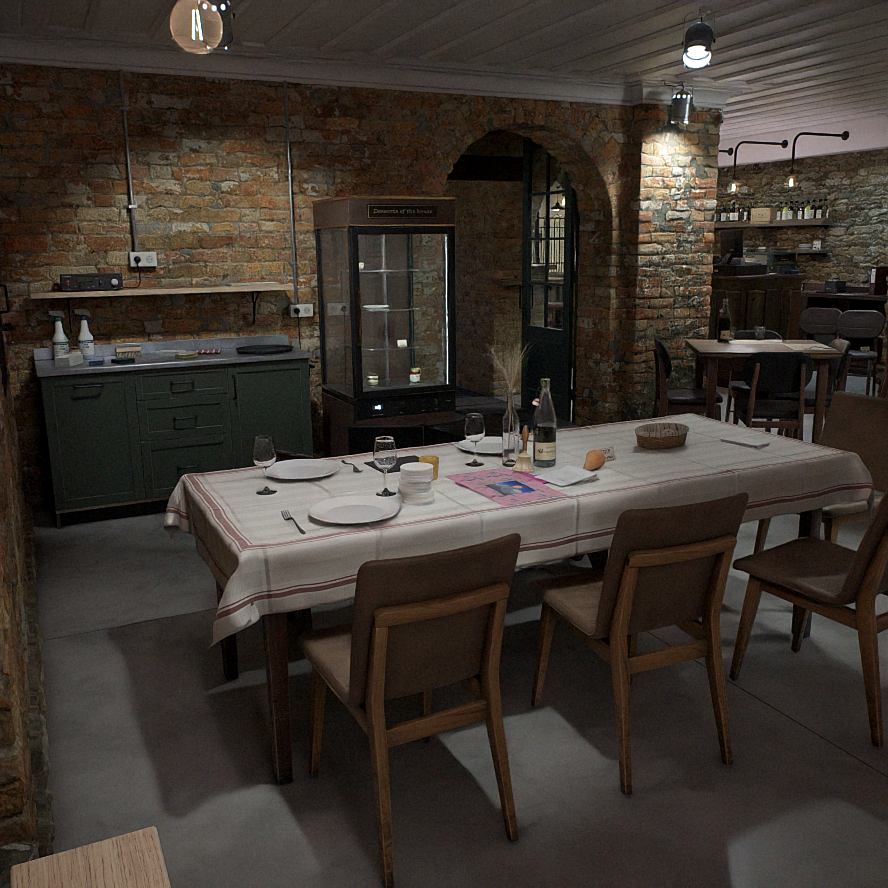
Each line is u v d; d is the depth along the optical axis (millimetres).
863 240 10327
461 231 9104
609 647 2478
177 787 2520
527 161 7636
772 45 5312
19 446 5171
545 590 2735
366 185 5783
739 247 8992
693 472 2998
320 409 5961
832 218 10697
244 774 2578
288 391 5269
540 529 2643
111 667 3247
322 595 2363
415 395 5438
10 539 2519
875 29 4839
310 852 2242
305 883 2133
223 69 5234
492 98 6044
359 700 2116
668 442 3326
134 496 4987
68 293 4857
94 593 3947
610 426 3750
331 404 5688
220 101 5287
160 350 5271
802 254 10901
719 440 3473
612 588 2394
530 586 2817
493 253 8547
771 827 2314
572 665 3214
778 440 3457
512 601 3796
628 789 2442
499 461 3186
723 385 9234
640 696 2989
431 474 2664
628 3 4242
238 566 2247
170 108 5177
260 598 2299
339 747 2710
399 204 5142
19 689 2144
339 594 2385
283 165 5525
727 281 9024
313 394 5911
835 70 6128
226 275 5511
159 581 4078
